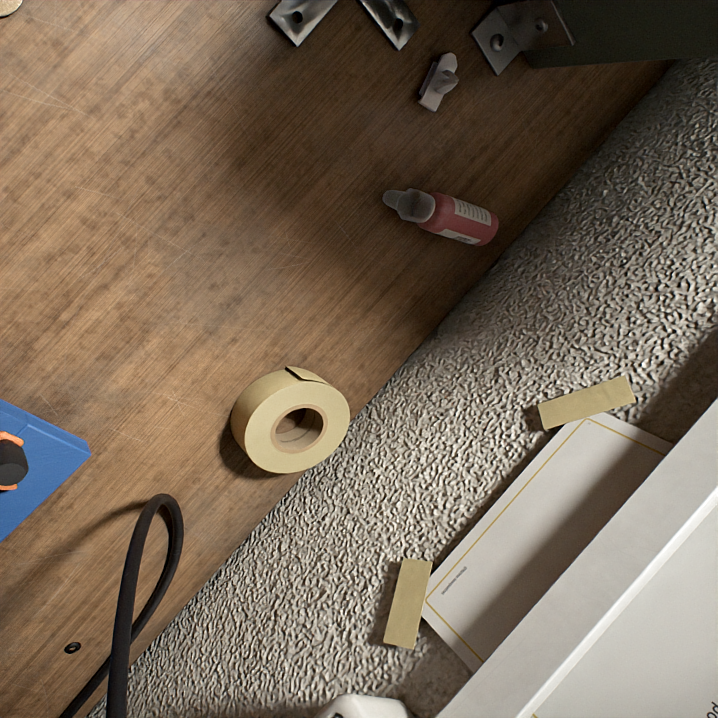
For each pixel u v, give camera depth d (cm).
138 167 28.1
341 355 38.7
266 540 40.7
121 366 31.7
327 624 34.0
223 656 37.2
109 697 20.5
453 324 41.6
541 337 36.4
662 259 34.4
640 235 36.3
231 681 35.8
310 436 37.9
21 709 37.9
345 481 39.4
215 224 31.0
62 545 34.4
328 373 38.8
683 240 34.2
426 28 32.2
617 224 37.8
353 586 34.4
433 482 35.2
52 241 27.6
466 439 35.5
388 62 32.0
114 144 27.2
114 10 25.1
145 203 28.9
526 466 32.1
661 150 39.1
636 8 28.2
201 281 31.9
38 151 25.9
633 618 24.7
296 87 30.1
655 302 33.1
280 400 34.9
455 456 35.3
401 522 34.9
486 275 42.4
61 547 34.5
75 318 29.5
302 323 36.2
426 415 38.4
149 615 39.0
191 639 39.7
